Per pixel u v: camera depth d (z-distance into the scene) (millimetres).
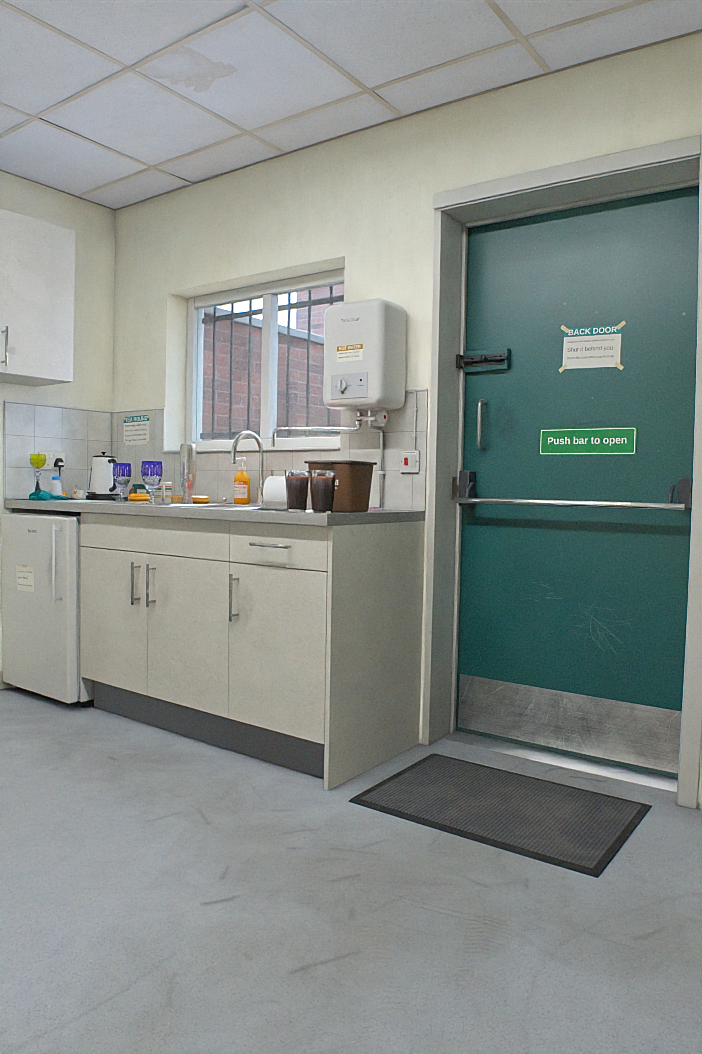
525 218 2816
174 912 1713
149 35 2348
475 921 1702
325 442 3321
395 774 2589
